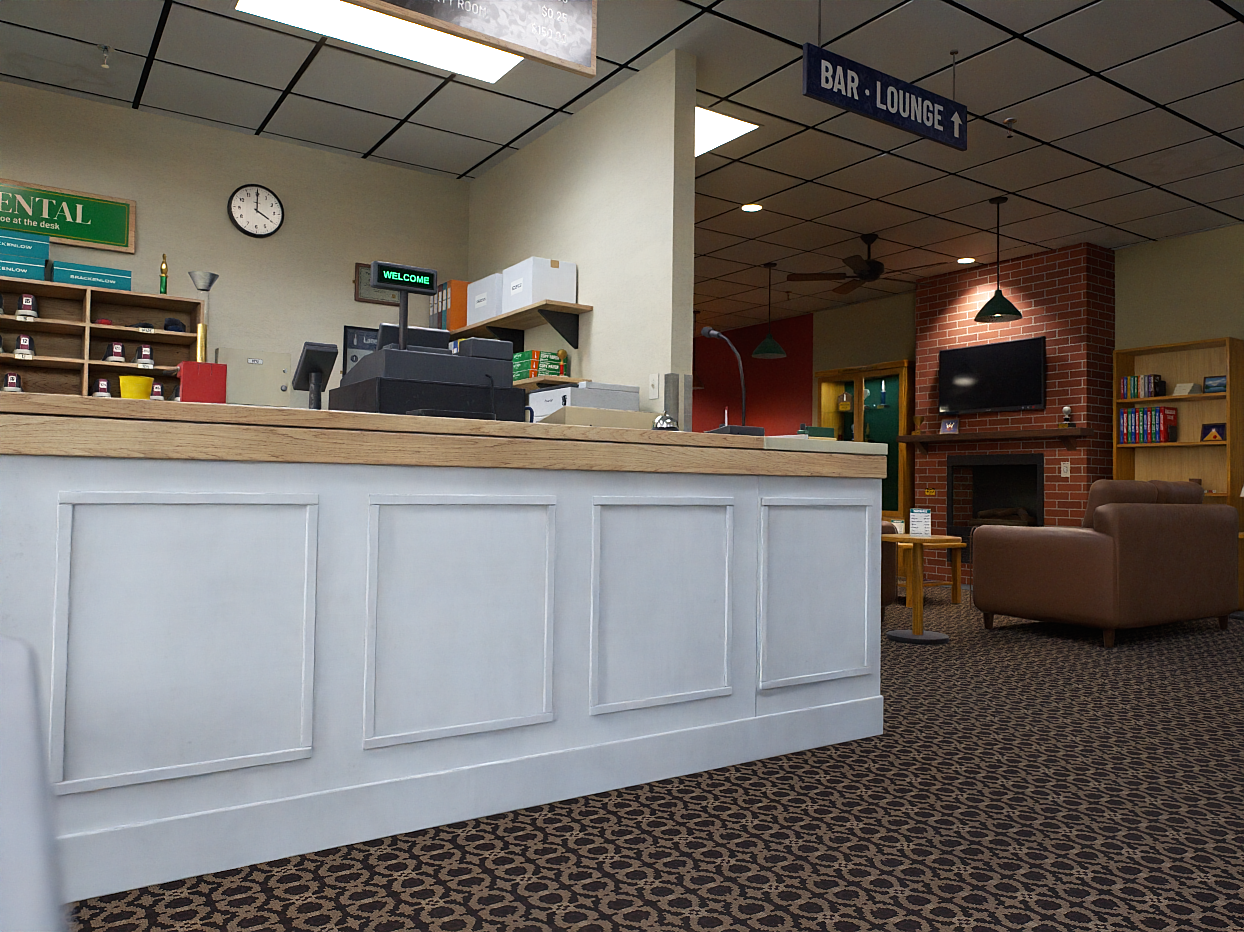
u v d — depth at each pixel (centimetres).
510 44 254.3
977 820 218.9
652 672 245.8
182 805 181.0
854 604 290.6
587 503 235.2
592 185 458.0
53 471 169.8
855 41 393.8
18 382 422.2
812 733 277.2
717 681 258.4
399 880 180.8
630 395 399.8
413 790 206.3
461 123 489.9
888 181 571.1
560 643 230.0
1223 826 217.4
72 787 169.9
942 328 806.6
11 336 445.9
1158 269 694.8
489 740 218.6
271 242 516.0
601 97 453.3
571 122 477.7
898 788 241.6
